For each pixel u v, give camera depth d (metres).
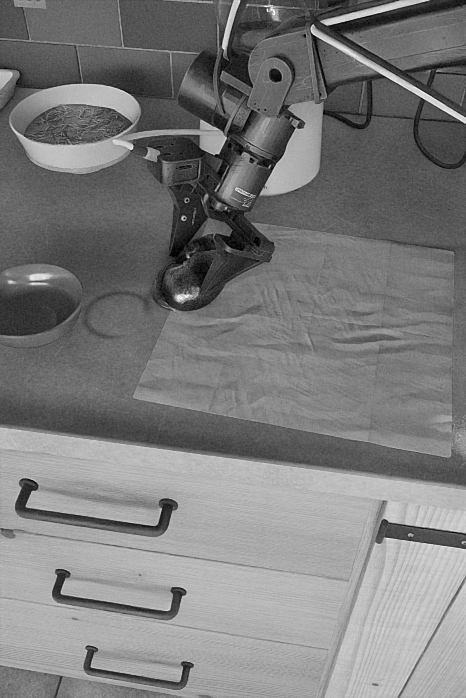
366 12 0.531
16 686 1.346
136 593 0.932
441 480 0.603
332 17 0.552
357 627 0.903
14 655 1.207
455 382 0.683
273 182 0.880
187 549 0.817
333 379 0.682
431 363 0.699
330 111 1.061
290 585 0.843
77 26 1.039
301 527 0.739
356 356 0.704
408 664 0.965
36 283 0.751
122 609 0.880
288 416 0.649
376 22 0.548
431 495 0.615
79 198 0.902
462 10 0.512
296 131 0.843
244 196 0.693
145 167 0.957
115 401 0.662
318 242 0.839
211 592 0.893
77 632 1.076
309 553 0.777
